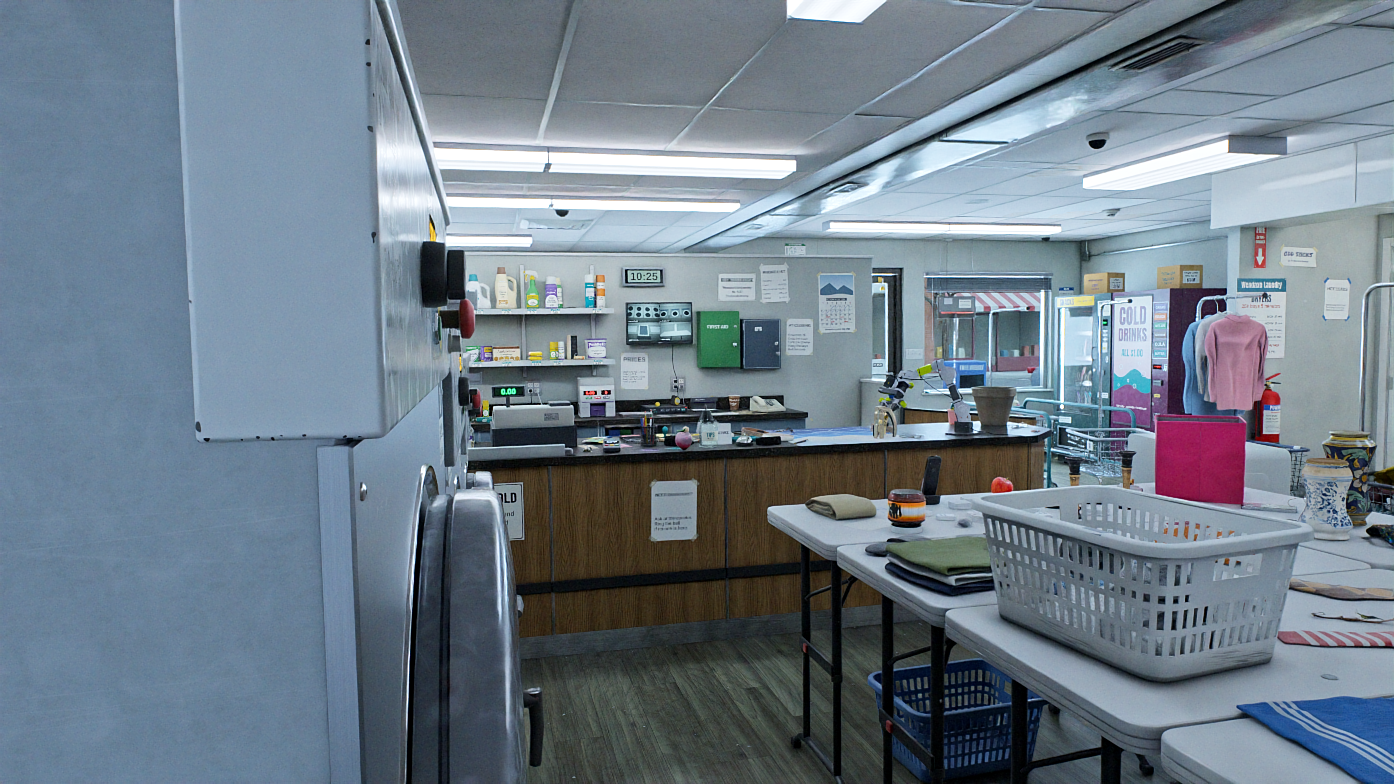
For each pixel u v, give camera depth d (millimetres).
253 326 363
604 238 8032
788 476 4286
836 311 6950
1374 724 1325
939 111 3572
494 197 5488
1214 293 8224
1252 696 1448
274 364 366
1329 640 1682
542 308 6415
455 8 2421
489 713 573
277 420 367
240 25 356
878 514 2959
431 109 3475
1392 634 1694
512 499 3977
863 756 3057
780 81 3154
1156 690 1478
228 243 359
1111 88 3151
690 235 7821
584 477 4051
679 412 6389
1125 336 8673
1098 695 1461
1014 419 5680
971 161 5570
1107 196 7098
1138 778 2879
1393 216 6303
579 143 4112
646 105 3459
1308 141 5117
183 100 353
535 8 2431
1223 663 1543
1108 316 8909
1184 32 2598
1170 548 1435
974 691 3252
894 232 9364
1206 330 5860
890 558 2215
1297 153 5467
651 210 6311
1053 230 8832
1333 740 1268
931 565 2059
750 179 5127
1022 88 3253
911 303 10094
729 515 4227
